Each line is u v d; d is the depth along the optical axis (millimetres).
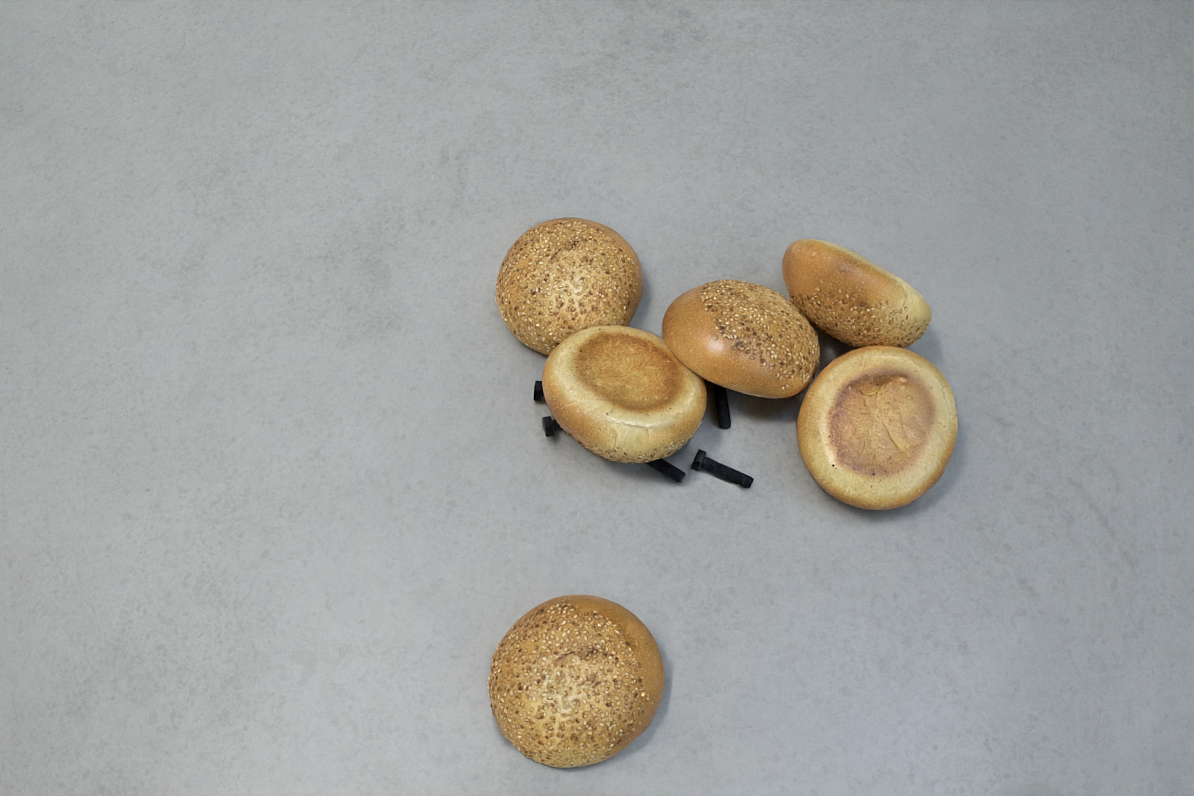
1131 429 524
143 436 540
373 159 608
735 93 620
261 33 655
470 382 547
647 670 459
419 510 519
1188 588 489
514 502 520
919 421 490
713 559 505
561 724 442
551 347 537
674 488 520
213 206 599
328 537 515
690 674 483
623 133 610
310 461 532
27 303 577
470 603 500
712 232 580
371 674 487
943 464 489
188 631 497
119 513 523
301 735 475
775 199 588
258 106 629
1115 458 518
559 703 444
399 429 537
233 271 580
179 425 542
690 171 597
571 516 516
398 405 543
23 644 495
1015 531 505
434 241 583
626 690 449
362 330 562
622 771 466
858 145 602
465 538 513
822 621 491
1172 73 623
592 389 491
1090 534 502
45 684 486
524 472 526
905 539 505
